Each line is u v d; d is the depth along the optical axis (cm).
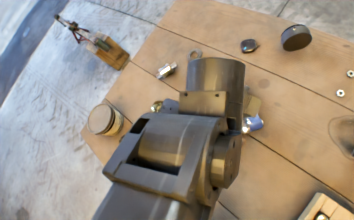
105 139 58.4
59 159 185.3
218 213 38.7
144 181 10.5
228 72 18.1
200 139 11.3
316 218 27.5
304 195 33.3
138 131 14.6
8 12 528.6
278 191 35.4
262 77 44.0
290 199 34.1
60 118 205.8
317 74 38.9
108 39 165.1
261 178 37.5
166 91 54.4
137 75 61.4
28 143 220.5
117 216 9.9
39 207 177.3
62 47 258.4
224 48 50.9
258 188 37.1
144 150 12.7
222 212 38.4
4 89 313.9
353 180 30.5
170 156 11.8
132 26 203.0
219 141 12.4
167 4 190.8
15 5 511.4
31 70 282.4
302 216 30.7
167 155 11.9
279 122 39.4
